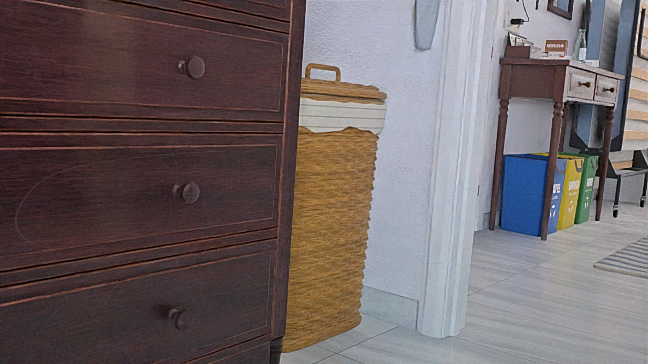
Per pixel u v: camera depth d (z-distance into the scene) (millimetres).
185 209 957
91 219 835
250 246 1087
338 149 1383
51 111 779
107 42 819
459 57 1433
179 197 945
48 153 777
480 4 1436
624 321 1738
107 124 843
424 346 1454
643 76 3728
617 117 3534
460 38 1429
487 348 1468
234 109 1010
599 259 2497
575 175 3119
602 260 2433
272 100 1074
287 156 1133
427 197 1522
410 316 1557
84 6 795
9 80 729
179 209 948
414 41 1522
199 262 1001
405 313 1565
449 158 1462
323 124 1318
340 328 1488
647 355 1494
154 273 929
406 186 1558
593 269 2322
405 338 1496
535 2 3139
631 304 1906
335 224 1420
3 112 734
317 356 1354
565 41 3135
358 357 1364
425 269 1524
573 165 3068
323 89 1297
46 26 754
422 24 1450
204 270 1003
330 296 1446
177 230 950
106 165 842
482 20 1439
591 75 2974
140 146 881
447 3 1450
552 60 2706
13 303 767
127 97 853
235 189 1033
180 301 973
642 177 4306
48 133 780
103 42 815
